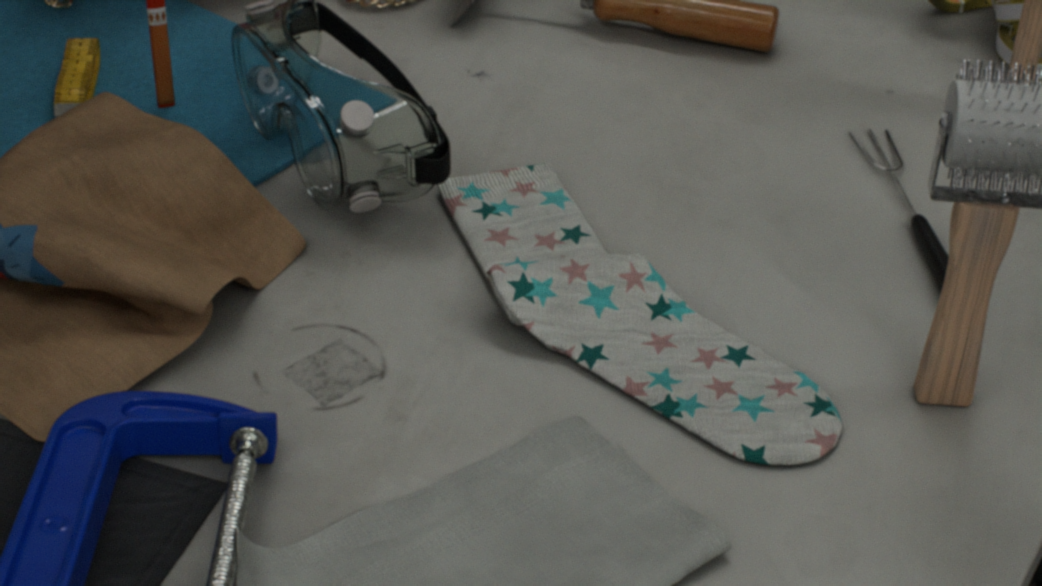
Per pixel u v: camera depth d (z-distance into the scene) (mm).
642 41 1323
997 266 949
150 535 912
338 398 1001
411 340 1043
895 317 1074
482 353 1036
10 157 1072
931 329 993
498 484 949
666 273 1101
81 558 856
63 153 1067
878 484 960
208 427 946
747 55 1312
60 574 836
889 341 1056
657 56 1306
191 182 1079
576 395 1009
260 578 877
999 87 881
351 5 1352
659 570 894
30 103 1223
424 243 1118
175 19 1318
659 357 1026
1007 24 1329
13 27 1303
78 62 1227
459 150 1201
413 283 1085
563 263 1054
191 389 1003
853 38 1337
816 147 1218
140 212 1075
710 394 1002
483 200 1143
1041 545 931
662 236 1131
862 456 977
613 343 1034
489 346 1041
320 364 1023
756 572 907
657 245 1124
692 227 1140
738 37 1300
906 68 1305
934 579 907
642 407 1003
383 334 1046
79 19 1314
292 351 1032
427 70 1281
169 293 1006
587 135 1220
